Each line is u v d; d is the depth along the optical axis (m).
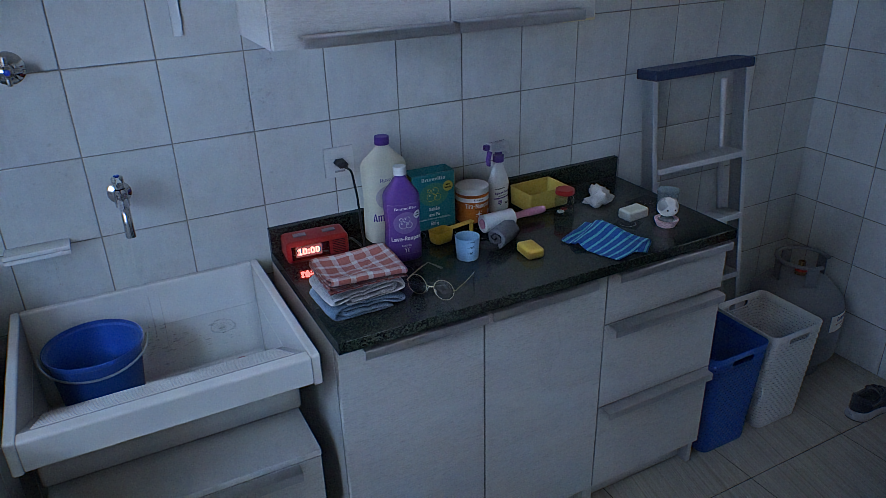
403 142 2.049
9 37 1.519
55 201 1.679
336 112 1.921
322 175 1.970
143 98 1.686
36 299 1.740
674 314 2.028
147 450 1.683
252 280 1.962
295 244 1.877
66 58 1.582
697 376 2.213
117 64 1.636
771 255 3.078
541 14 1.718
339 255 1.716
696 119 2.564
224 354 2.005
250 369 1.488
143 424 1.396
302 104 1.870
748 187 2.838
